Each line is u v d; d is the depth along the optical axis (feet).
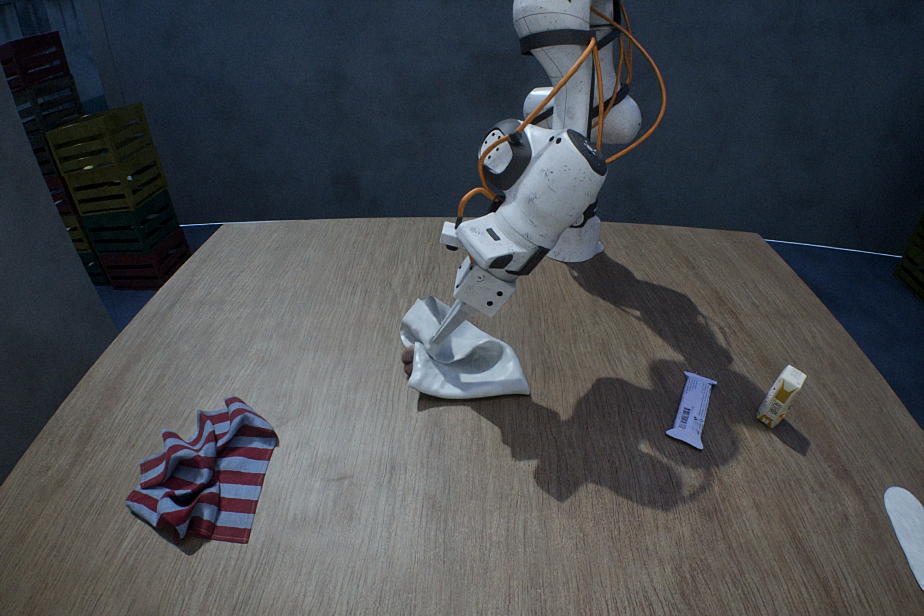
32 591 1.333
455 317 2.106
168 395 2.330
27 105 17.530
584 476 1.876
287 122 9.119
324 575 1.551
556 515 1.735
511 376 2.253
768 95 7.369
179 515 1.584
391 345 2.636
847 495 1.594
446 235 1.842
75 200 7.192
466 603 1.460
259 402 2.291
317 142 9.382
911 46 5.837
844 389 2.122
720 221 9.369
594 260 3.343
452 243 1.863
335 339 2.696
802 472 1.740
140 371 2.495
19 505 1.664
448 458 1.995
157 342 2.725
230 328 2.820
